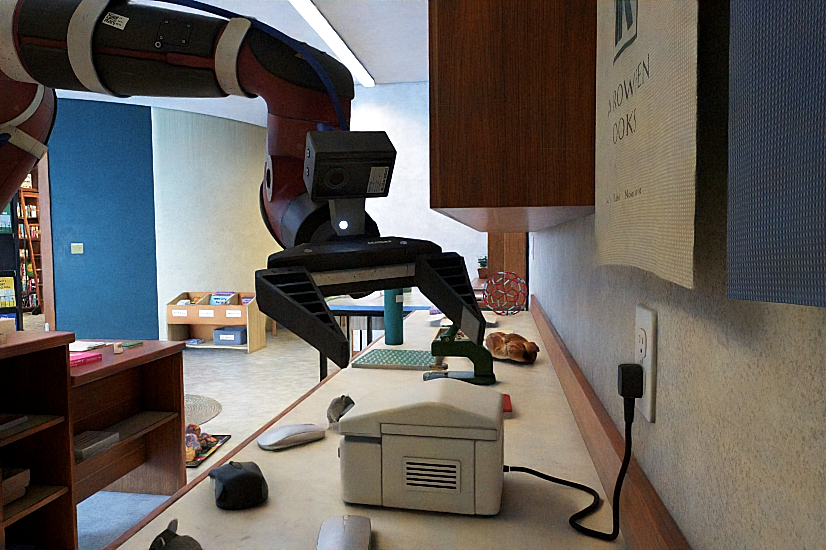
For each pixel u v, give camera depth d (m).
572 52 0.751
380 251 0.466
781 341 0.316
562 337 1.457
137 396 2.751
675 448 0.508
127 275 6.640
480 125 0.775
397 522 0.671
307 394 1.243
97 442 2.248
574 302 1.217
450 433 0.677
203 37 0.534
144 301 6.748
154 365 2.774
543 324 1.843
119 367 2.291
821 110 0.202
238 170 7.530
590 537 0.633
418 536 0.638
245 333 6.587
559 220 1.262
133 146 6.609
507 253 3.287
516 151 0.769
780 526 0.317
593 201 0.758
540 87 0.760
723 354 0.399
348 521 0.623
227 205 7.405
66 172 6.333
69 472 2.060
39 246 10.772
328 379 1.383
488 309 3.324
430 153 0.788
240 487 0.710
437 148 0.786
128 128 6.573
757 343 0.346
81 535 2.428
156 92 0.569
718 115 0.408
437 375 1.099
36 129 0.709
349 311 3.778
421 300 4.052
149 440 2.803
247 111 6.992
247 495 0.709
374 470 0.700
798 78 0.221
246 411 4.213
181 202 6.955
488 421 0.667
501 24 0.762
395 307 1.823
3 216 4.478
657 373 0.567
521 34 0.759
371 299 4.154
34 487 2.060
